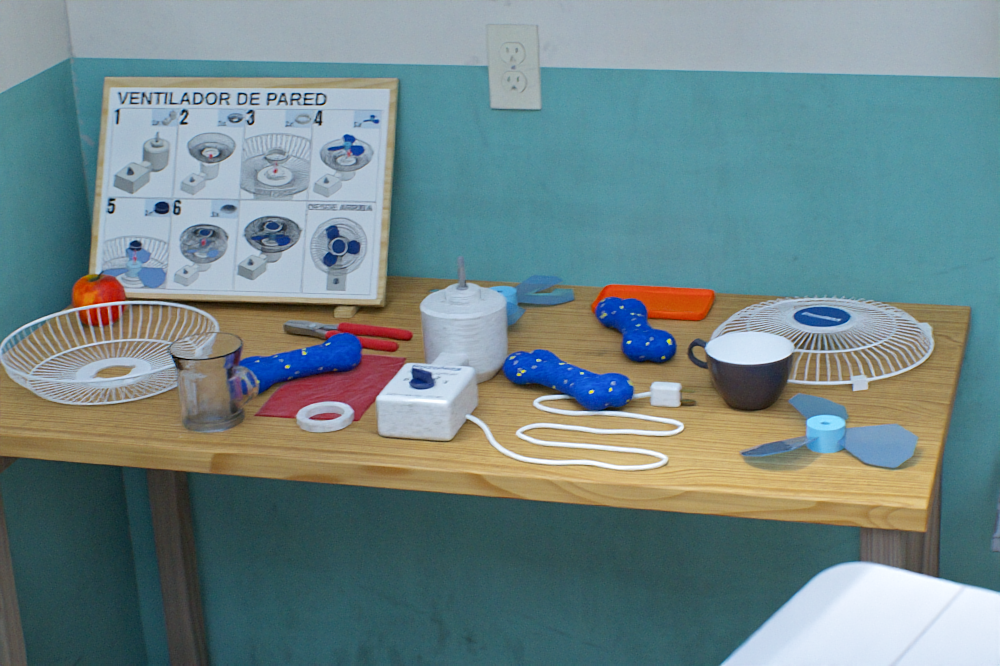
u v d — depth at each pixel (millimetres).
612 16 2631
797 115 2609
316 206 2739
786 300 2642
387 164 2726
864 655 1238
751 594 2877
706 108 2640
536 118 2710
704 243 2707
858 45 2554
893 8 2525
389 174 2723
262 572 3099
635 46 2636
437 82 2732
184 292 2764
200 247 2767
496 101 2712
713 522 2853
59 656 2944
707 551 2872
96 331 2701
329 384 2488
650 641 2951
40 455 2393
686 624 2924
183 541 3035
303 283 2730
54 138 2845
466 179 2771
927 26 2522
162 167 2793
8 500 2780
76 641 2991
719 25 2595
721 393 2350
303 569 3076
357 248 2720
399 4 2707
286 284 2735
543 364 2420
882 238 2636
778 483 2170
